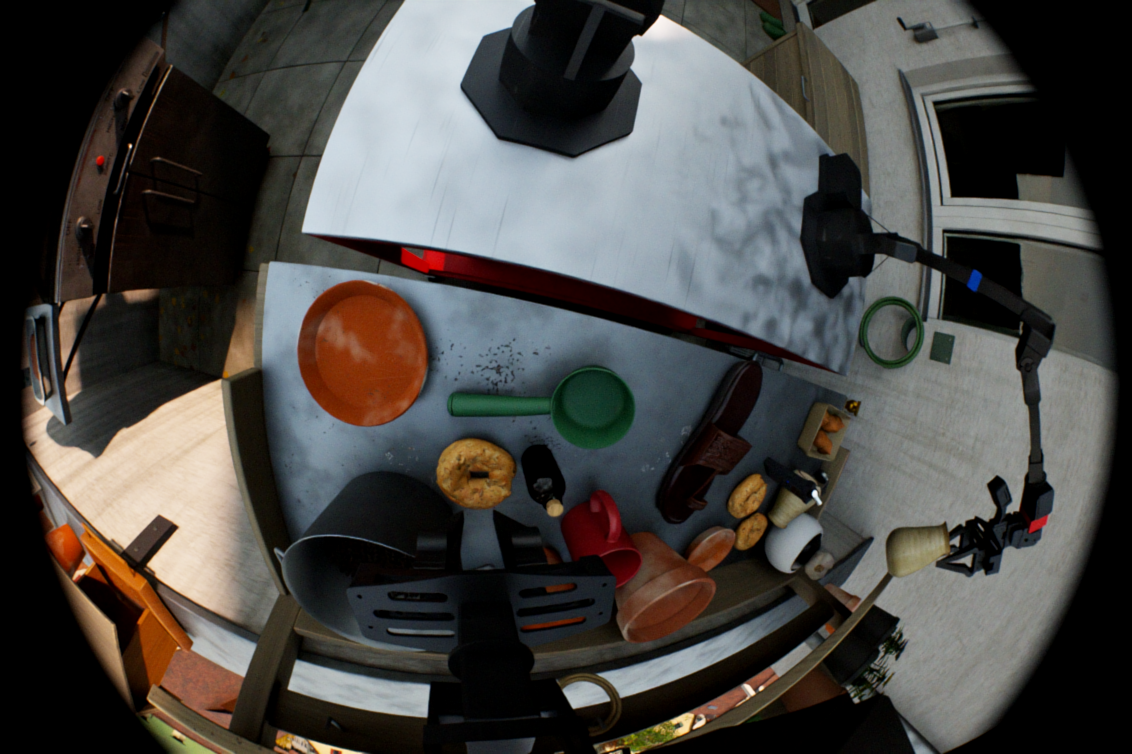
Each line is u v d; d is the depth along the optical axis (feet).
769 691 0.552
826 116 2.178
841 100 2.179
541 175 0.910
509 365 1.052
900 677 1.083
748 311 1.295
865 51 1.752
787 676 0.597
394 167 0.765
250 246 2.402
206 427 1.702
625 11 0.411
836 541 2.582
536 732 0.186
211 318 2.391
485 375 1.038
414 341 0.922
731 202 1.125
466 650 0.301
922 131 1.680
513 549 0.555
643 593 1.046
